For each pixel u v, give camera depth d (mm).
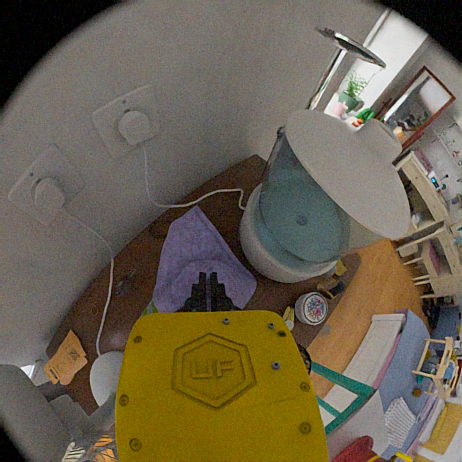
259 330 93
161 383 56
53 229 131
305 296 300
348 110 670
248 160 389
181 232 268
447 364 450
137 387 52
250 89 209
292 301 328
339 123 111
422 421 630
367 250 1501
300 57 166
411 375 675
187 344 78
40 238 115
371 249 1521
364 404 316
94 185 157
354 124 457
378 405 319
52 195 89
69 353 191
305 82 255
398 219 107
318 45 137
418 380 651
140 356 66
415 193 1243
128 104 103
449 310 1403
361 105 689
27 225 85
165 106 147
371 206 100
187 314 97
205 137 259
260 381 65
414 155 838
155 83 106
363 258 1463
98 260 266
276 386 63
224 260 282
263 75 187
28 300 124
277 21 71
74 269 214
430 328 1581
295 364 76
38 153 55
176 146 229
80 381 194
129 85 85
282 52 143
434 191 850
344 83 739
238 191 360
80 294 266
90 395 193
